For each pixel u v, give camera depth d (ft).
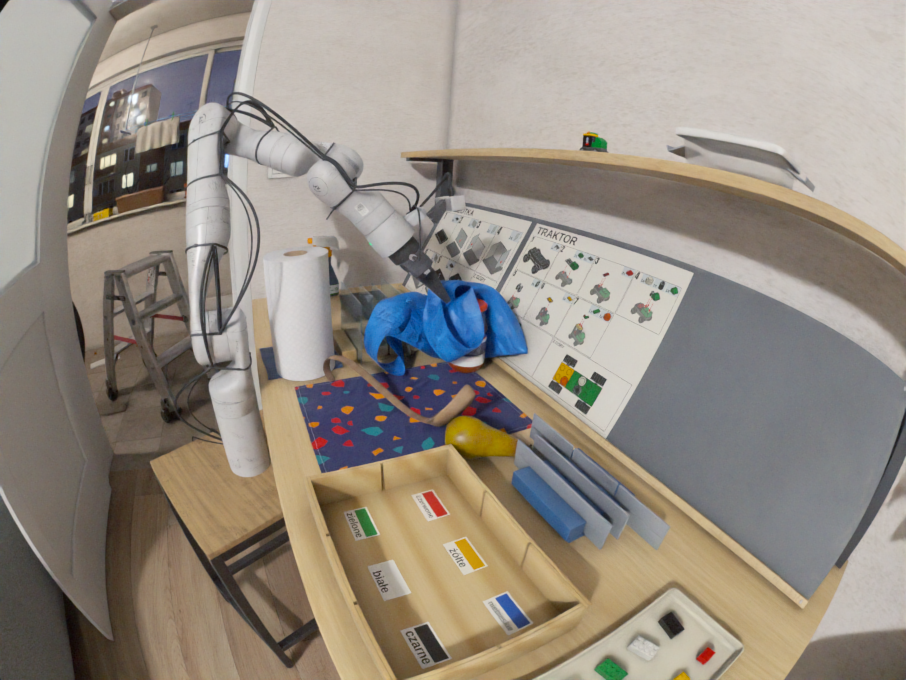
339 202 2.082
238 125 2.148
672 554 1.360
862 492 0.824
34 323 2.154
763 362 1.487
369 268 4.614
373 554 1.352
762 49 1.129
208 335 1.960
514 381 2.680
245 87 3.111
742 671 0.690
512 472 1.864
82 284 6.704
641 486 1.768
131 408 5.649
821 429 1.148
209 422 5.755
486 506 1.507
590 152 1.852
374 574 1.266
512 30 2.984
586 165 2.265
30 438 1.736
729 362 1.633
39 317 2.299
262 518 2.080
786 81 1.104
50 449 2.209
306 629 2.618
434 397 2.435
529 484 1.651
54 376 2.671
